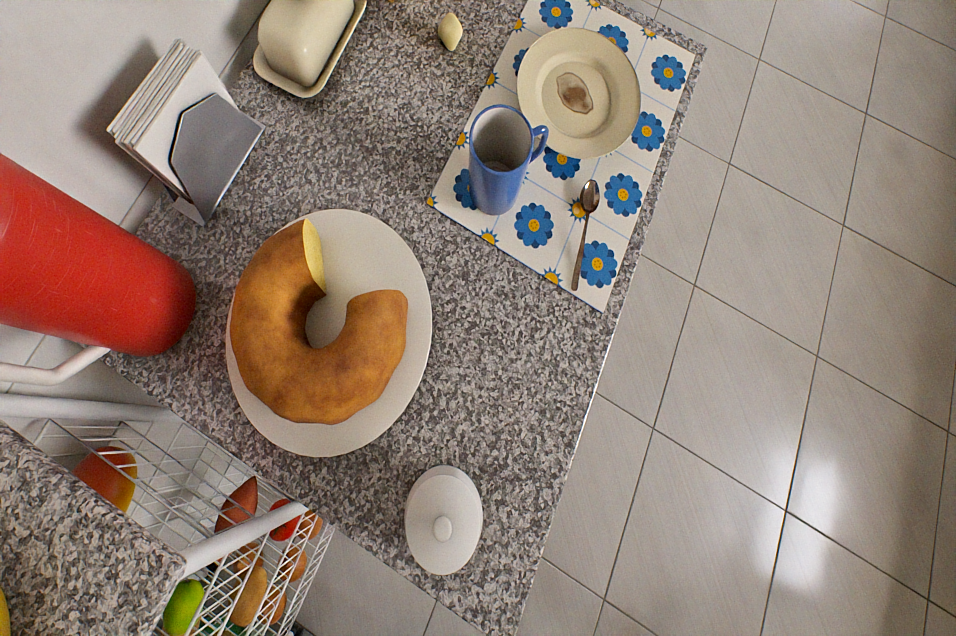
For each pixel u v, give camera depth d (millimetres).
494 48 593
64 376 378
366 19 598
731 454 1205
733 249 1358
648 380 1249
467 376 483
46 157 410
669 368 1259
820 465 1205
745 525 1161
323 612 1081
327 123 556
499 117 469
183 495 867
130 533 358
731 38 1561
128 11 429
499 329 497
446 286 507
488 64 586
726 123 1471
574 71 576
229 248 511
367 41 589
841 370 1275
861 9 1612
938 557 1156
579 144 539
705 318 1300
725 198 1401
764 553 1146
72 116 417
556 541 1137
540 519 449
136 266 397
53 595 345
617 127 546
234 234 515
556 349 493
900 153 1463
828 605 1120
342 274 495
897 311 1324
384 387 448
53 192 326
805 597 1123
